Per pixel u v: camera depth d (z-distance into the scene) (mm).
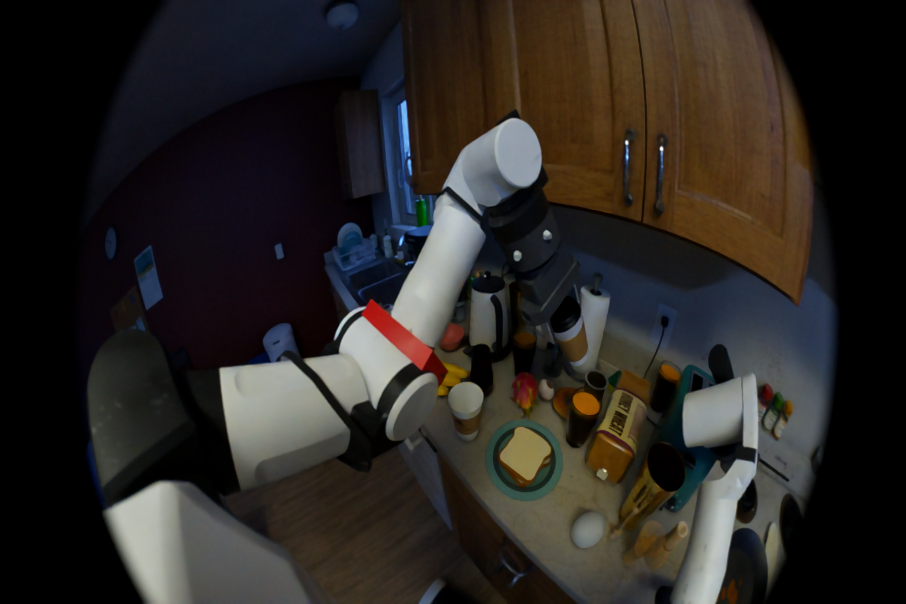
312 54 1100
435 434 612
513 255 309
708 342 415
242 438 113
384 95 1519
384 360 235
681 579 90
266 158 1468
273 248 1751
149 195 639
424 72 628
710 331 406
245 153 1312
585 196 390
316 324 2233
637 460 440
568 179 408
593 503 397
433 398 263
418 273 265
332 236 2120
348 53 1293
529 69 377
